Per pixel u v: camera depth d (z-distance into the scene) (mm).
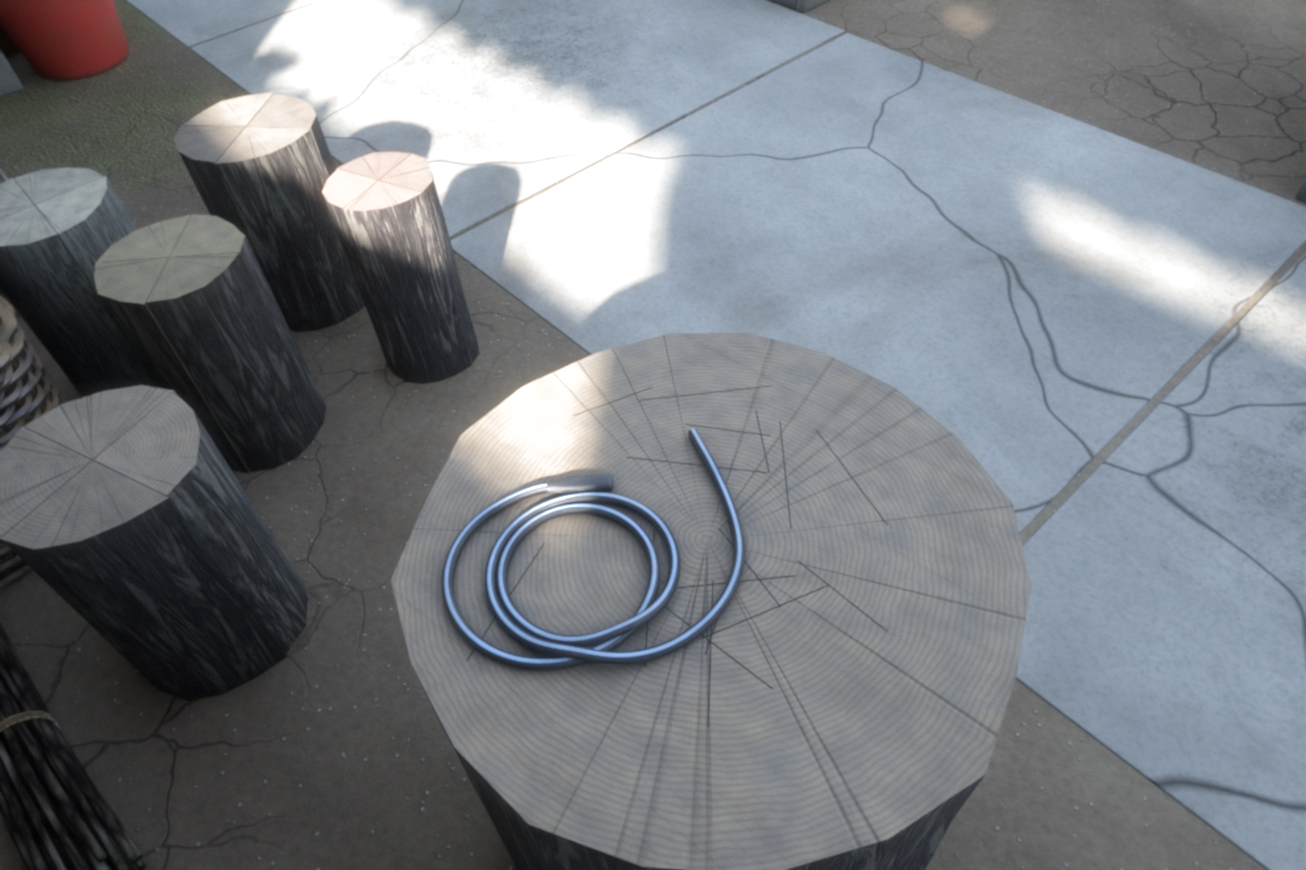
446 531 638
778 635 570
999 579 590
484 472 673
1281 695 936
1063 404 1223
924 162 1635
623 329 1369
